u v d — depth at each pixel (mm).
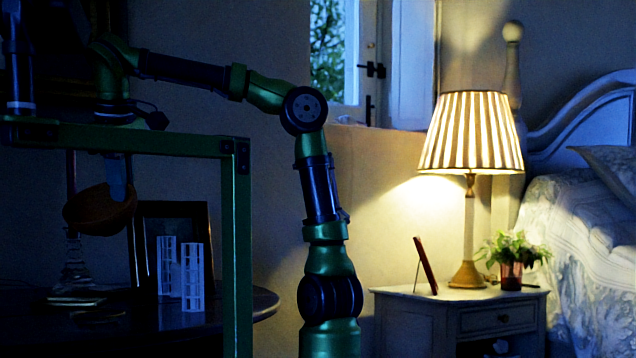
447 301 2135
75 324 1238
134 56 1111
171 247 1697
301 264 2260
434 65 2674
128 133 881
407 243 2539
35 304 1405
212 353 1652
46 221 1765
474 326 2239
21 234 1732
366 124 2584
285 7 2131
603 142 3070
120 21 1802
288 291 2239
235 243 1008
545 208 2583
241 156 1000
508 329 2344
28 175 1729
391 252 2495
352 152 2344
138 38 1864
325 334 1178
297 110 1165
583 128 2969
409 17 2728
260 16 2082
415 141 2514
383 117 2909
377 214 2437
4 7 778
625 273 2387
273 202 2172
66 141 827
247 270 1028
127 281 1910
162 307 1442
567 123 2886
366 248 2422
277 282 2210
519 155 2347
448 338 2163
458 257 2712
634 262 2403
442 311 2164
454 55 2668
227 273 1023
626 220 2686
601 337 2346
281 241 2204
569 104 2882
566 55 3007
